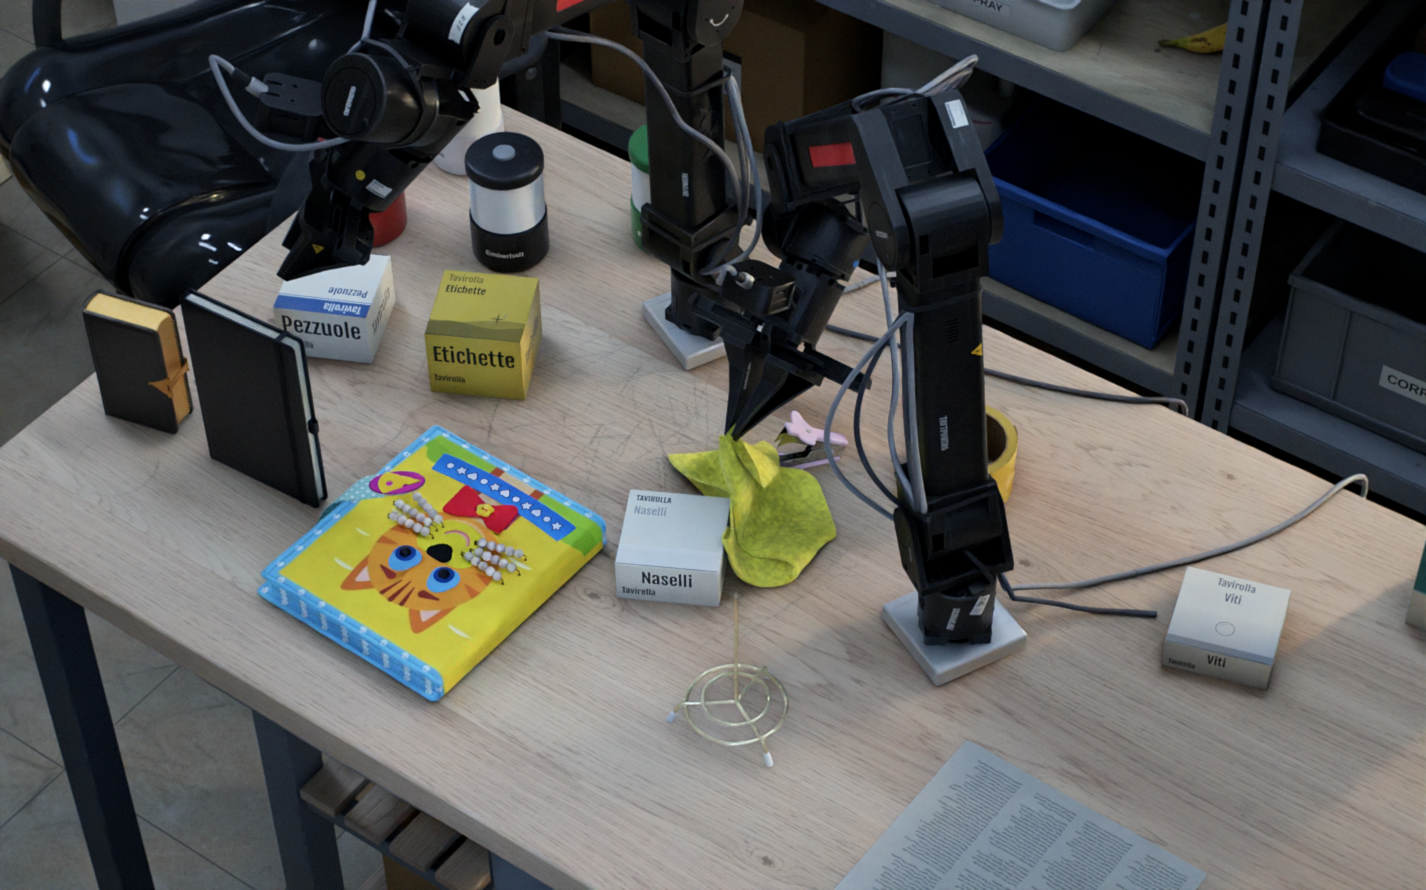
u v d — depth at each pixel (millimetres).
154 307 2371
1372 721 2201
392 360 2502
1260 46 3234
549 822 2140
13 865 3224
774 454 2381
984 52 3484
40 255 3969
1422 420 3489
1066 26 3431
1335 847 2116
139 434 2439
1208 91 3402
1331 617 2277
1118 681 2232
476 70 2029
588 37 2183
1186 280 3646
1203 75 3424
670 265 2425
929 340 2072
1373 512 2359
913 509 2147
